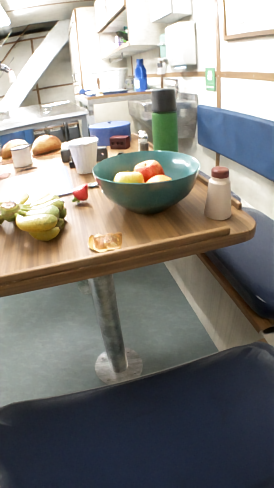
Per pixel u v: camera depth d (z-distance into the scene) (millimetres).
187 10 1390
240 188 1493
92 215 676
